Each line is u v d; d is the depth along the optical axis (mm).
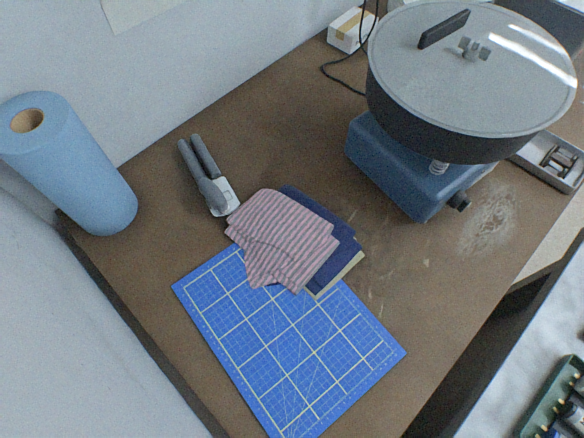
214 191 576
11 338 236
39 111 439
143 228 615
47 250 492
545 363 507
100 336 407
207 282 566
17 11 414
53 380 242
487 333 880
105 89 560
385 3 916
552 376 490
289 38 804
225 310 545
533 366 505
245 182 657
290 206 594
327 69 798
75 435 215
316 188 650
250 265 573
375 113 496
